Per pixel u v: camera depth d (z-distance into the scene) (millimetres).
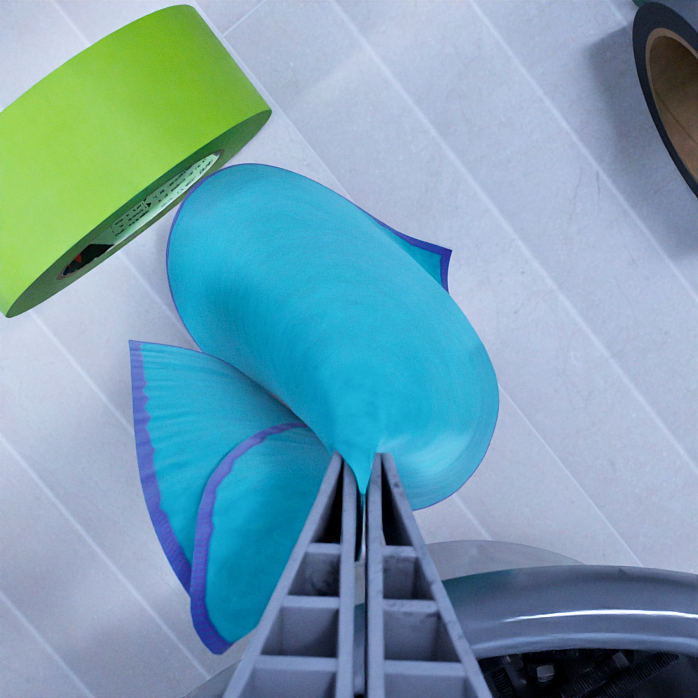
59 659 526
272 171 433
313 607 162
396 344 245
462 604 280
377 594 164
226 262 352
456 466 322
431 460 272
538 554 467
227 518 218
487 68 501
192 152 382
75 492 517
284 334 266
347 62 499
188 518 233
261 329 292
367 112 502
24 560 520
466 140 505
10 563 520
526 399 519
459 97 502
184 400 298
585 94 504
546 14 500
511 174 507
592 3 500
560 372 518
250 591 200
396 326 257
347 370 220
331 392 217
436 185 507
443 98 502
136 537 520
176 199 479
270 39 497
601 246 512
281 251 316
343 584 166
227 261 351
